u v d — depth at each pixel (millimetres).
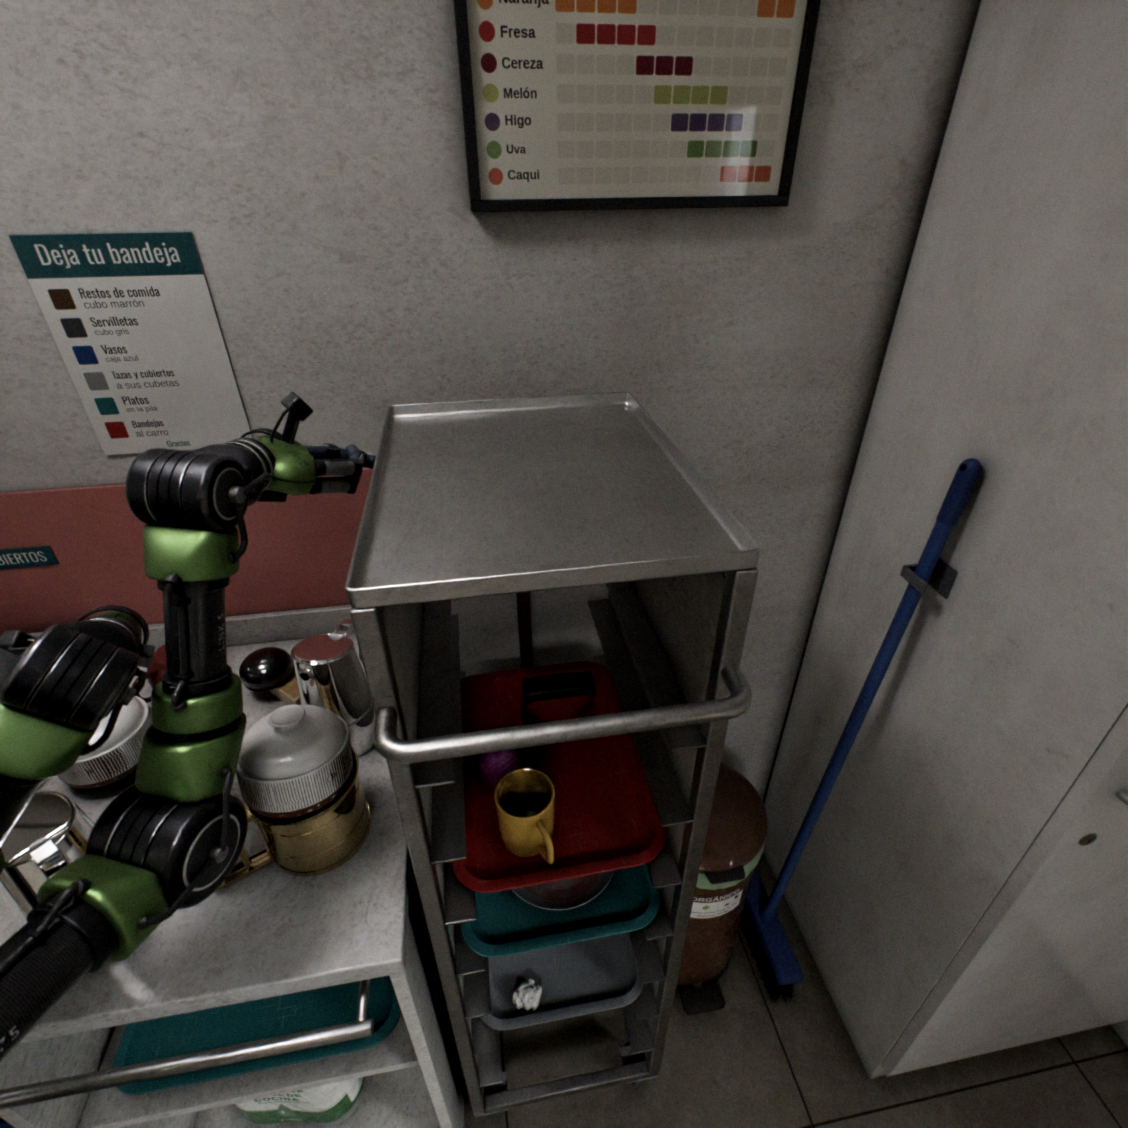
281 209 793
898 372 1001
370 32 717
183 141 740
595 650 1294
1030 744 819
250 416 923
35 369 842
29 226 758
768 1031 1358
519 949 865
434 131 777
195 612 563
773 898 1409
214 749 580
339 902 724
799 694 1426
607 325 941
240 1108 1097
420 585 505
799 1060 1313
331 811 716
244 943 686
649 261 902
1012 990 1077
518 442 811
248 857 744
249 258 816
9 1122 764
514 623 1219
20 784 513
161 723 569
